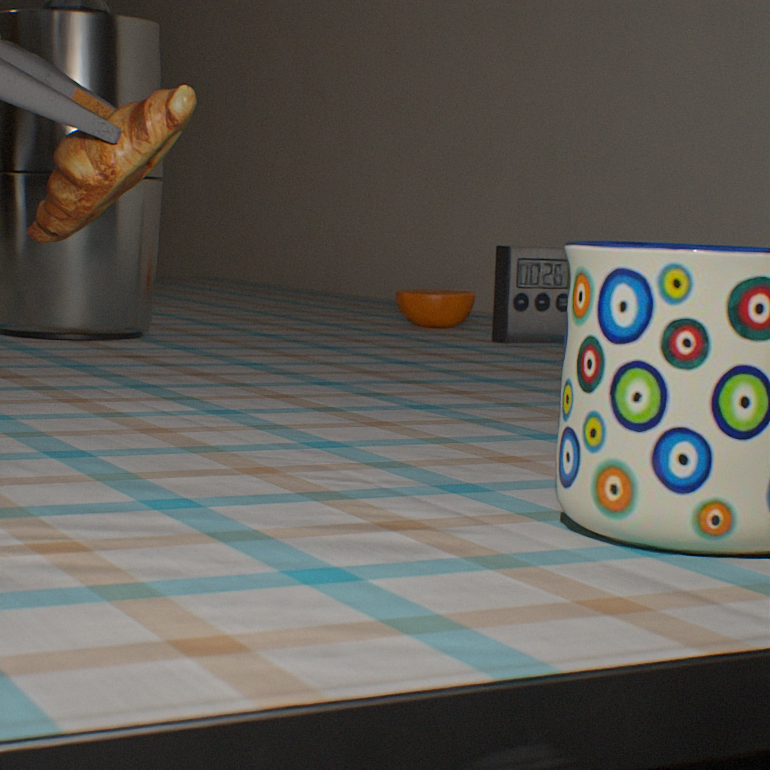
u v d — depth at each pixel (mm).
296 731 326
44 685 331
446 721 343
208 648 364
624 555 484
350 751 332
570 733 359
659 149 1552
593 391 492
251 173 2423
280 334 1303
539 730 355
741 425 472
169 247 2734
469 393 917
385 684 341
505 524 526
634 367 480
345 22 2141
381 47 2052
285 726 325
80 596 408
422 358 1132
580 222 1669
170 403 816
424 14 1954
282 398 857
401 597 420
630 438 482
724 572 465
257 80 2400
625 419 482
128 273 1173
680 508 475
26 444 659
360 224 2109
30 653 354
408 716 338
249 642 370
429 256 1949
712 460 473
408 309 1434
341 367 1043
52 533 484
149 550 465
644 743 369
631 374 481
